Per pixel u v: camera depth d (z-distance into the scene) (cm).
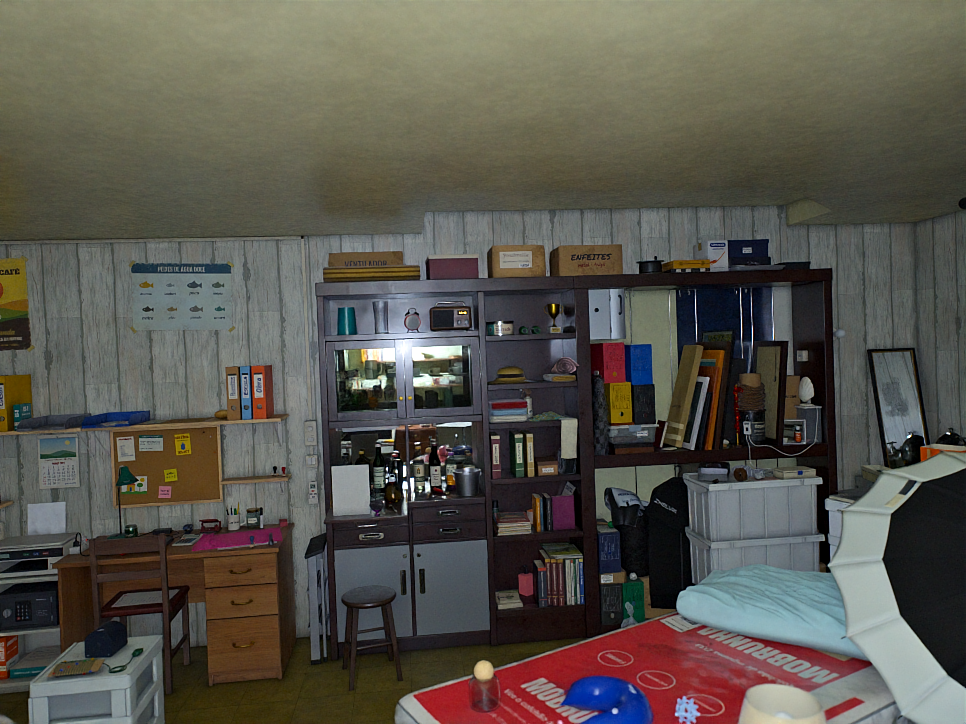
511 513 459.0
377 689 383.4
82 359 440.2
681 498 438.0
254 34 167.7
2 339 434.8
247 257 450.1
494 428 430.7
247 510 441.6
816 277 451.0
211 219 389.3
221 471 448.9
